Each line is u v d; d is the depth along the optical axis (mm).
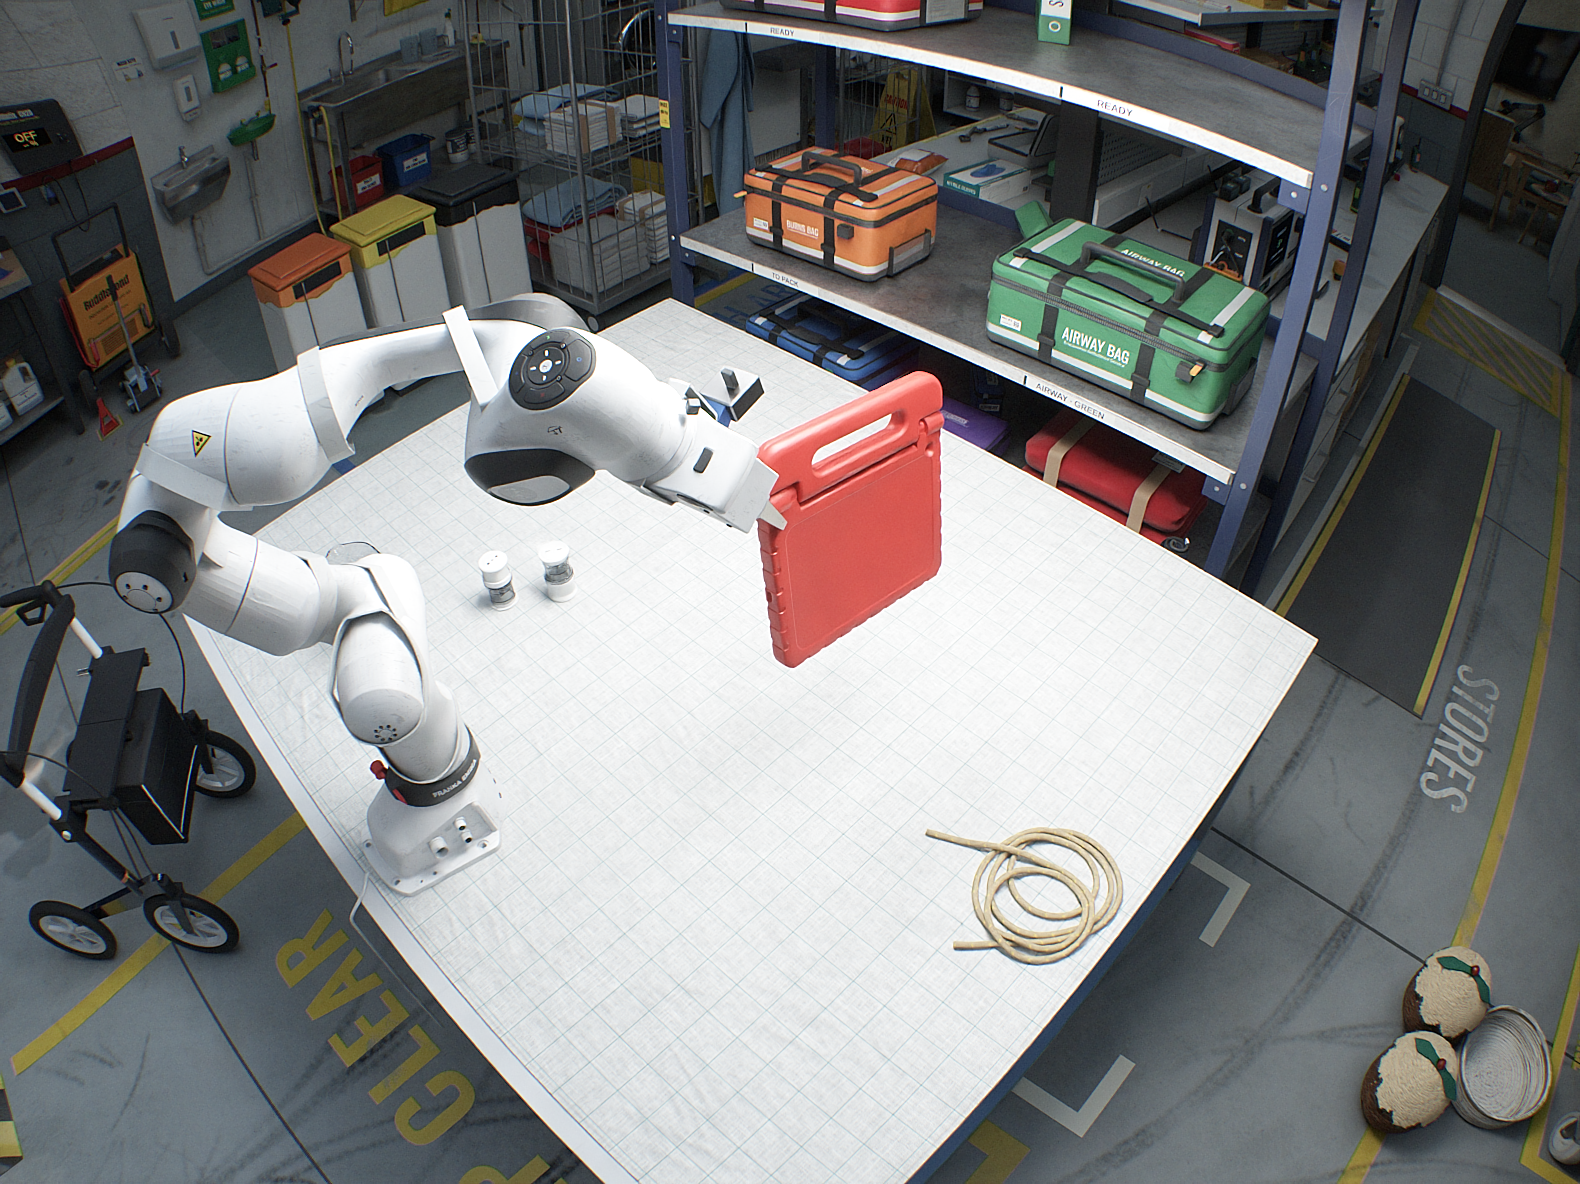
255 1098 1661
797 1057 1067
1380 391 3592
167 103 3416
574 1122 1002
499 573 1499
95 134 3211
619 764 1350
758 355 2069
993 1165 1678
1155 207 2764
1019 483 1774
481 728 1388
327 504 1747
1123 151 2265
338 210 4192
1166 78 1514
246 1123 1612
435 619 1537
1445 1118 1605
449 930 1164
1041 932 1167
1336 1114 1671
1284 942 1983
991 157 2737
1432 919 1979
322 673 1454
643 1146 984
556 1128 995
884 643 1506
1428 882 2053
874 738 1384
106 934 1744
